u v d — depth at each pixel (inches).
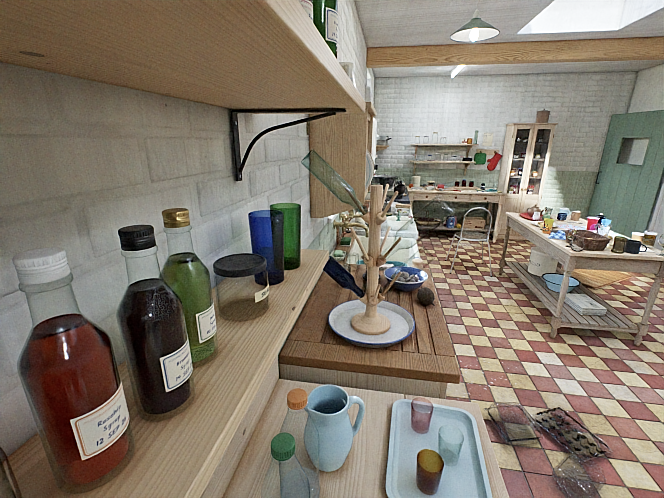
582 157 209.05
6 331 11.61
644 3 109.76
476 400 82.53
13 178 11.59
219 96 18.83
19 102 11.62
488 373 92.04
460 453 30.83
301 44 8.70
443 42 138.73
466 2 98.93
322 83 14.41
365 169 52.40
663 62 170.59
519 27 120.11
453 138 217.94
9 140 11.39
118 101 15.85
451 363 41.12
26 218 12.14
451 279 154.95
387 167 230.43
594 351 102.03
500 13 107.20
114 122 15.67
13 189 11.61
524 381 89.00
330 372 42.15
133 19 6.92
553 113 204.47
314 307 54.77
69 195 13.71
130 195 17.00
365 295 47.55
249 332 19.31
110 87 15.36
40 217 12.58
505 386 87.17
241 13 6.56
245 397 14.57
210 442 12.26
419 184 222.89
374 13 107.85
